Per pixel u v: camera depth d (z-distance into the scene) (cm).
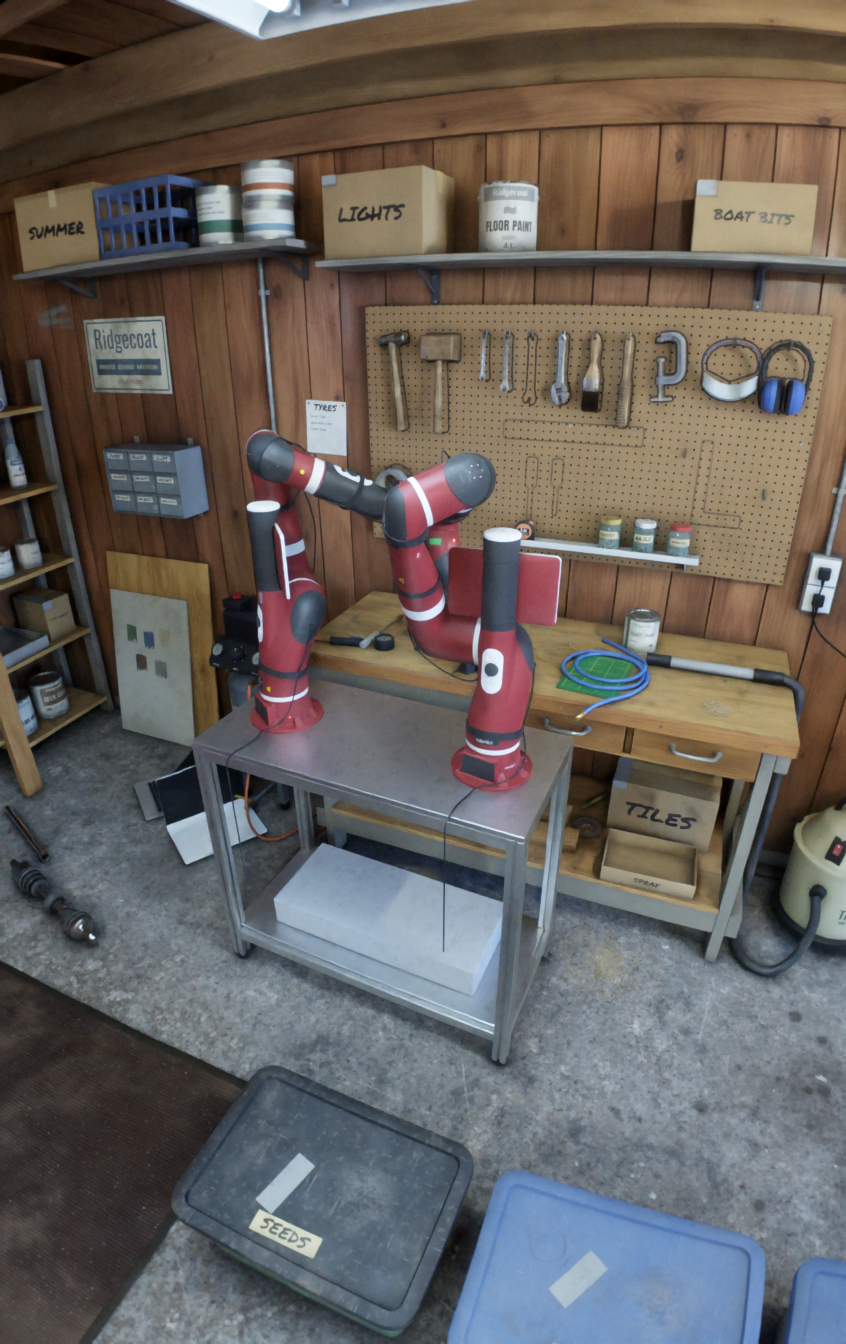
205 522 294.3
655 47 164.8
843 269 159.1
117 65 178.7
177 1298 134.5
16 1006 202.3
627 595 237.3
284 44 161.4
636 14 132.2
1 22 109.9
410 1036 198.5
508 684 158.0
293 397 253.0
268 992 211.9
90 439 299.1
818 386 185.8
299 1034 198.7
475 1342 109.7
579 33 169.7
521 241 184.3
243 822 283.0
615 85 171.4
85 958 221.4
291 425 258.4
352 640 226.5
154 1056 190.0
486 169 195.5
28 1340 119.3
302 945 210.4
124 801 298.3
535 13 139.3
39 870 248.5
